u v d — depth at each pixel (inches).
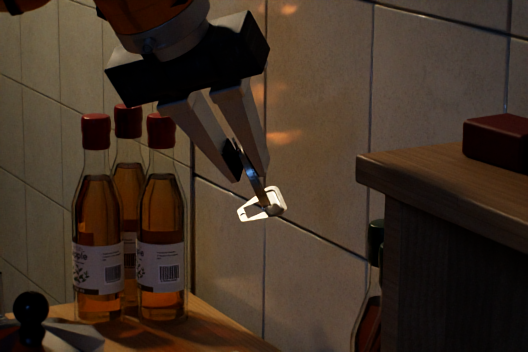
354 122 59.44
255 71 49.25
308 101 62.27
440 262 46.09
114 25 48.41
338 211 61.23
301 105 62.79
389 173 43.75
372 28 57.64
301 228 64.17
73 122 84.09
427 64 54.75
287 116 63.89
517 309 47.97
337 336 62.43
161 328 67.32
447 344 46.94
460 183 42.13
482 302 47.23
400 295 45.65
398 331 45.93
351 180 60.12
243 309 69.39
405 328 46.02
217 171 70.03
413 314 46.05
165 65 49.56
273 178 65.54
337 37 59.80
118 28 48.36
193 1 48.24
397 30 56.14
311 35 61.47
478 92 52.36
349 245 60.81
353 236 60.47
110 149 80.08
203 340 65.97
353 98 59.31
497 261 47.14
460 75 53.13
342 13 59.29
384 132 57.67
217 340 65.99
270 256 66.60
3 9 48.83
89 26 80.60
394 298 45.77
